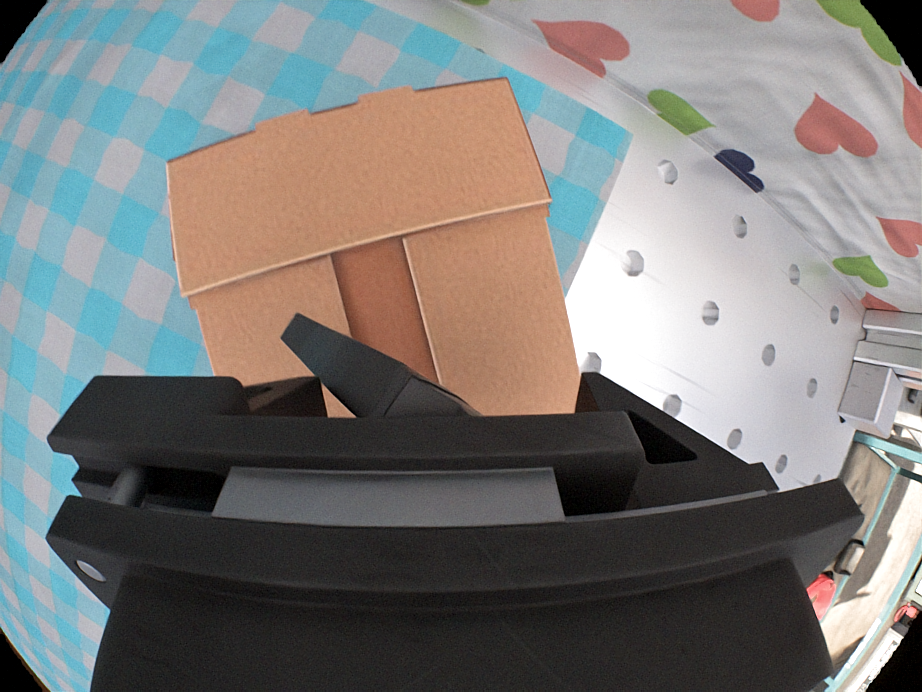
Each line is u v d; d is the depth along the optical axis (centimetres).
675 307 20.4
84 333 16.2
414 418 5.7
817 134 13.4
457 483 5.1
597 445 5.3
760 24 10.2
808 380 22.6
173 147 16.0
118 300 16.4
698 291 20.6
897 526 145.3
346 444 5.3
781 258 21.3
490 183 17.1
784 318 21.8
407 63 17.2
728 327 21.1
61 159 14.8
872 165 12.2
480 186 17.0
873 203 14.2
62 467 16.5
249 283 16.9
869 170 12.6
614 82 18.4
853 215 16.3
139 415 5.6
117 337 16.5
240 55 16.0
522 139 17.4
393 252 18.0
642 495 7.6
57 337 15.9
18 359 15.4
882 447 83.9
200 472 5.8
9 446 15.6
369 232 16.4
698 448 8.5
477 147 17.1
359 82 17.0
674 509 5.3
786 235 21.2
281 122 16.4
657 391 20.8
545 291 19.0
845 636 152.1
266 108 16.5
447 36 17.3
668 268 20.2
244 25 15.8
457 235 17.8
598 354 20.0
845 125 11.6
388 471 5.3
